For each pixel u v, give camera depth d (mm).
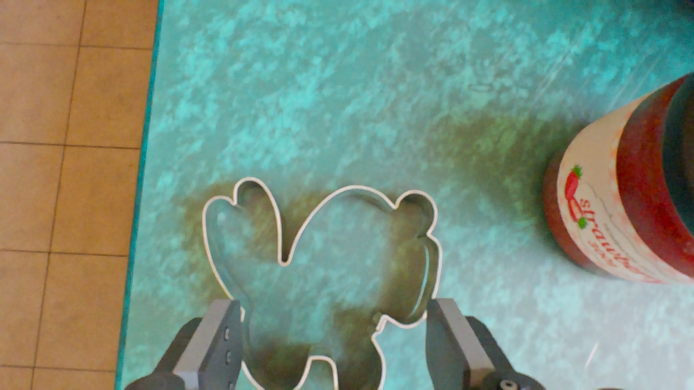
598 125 158
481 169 187
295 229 181
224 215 182
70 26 1149
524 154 188
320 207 165
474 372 94
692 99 111
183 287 177
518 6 199
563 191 165
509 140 189
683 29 199
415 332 176
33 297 1042
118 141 1104
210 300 176
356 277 179
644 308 179
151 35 1150
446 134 189
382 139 188
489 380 89
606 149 141
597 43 197
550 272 181
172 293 176
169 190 183
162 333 174
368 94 191
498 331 177
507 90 193
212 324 113
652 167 122
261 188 182
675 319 179
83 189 1084
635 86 194
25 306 1038
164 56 192
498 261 181
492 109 191
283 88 191
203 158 185
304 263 179
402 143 188
